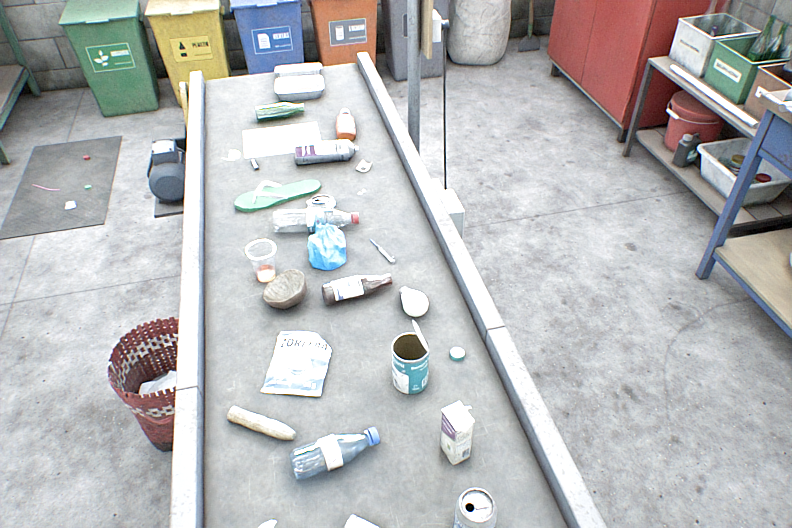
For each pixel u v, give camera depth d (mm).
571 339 2378
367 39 3870
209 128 2068
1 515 1887
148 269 2737
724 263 2453
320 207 1675
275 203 1723
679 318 2451
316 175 1838
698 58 2809
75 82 4122
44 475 1986
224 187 1800
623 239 2830
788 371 2242
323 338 1347
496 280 2639
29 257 2816
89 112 3883
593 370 2263
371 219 1669
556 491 1054
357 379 1261
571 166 3303
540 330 2417
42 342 2421
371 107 2159
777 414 2105
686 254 2742
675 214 2965
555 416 2116
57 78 4078
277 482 1092
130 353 1991
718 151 2927
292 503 1062
